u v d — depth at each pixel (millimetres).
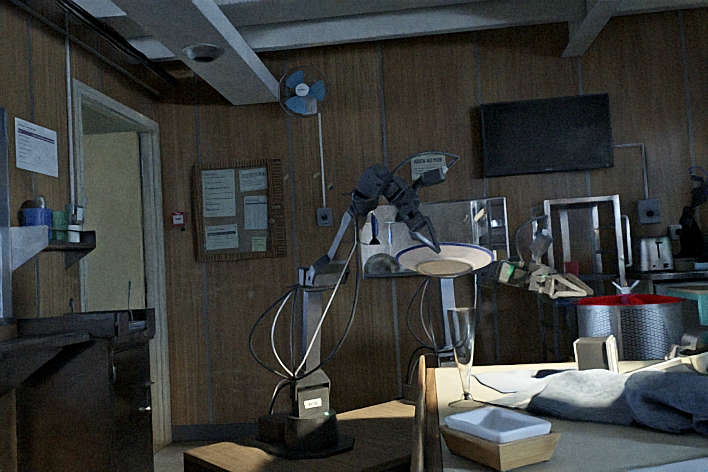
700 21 3783
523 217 3843
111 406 2521
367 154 3970
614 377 1128
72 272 3014
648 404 942
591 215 3797
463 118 3914
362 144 3977
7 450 2485
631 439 867
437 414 1081
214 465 1471
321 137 3992
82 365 2525
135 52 3421
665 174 3763
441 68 3944
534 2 3482
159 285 4003
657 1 3408
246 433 3970
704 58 3770
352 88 4002
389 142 3958
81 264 3087
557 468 763
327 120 4010
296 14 3547
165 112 4135
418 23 3549
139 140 4148
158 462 3570
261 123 4058
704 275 3142
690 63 3778
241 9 3440
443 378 1420
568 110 3749
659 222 3709
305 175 4009
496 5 3504
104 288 3989
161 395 3955
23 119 2718
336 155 3993
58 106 2989
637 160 3785
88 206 4027
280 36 3636
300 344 3958
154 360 3983
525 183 3852
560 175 3831
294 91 4043
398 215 1298
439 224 6761
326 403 1585
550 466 772
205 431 4000
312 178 4003
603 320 2296
